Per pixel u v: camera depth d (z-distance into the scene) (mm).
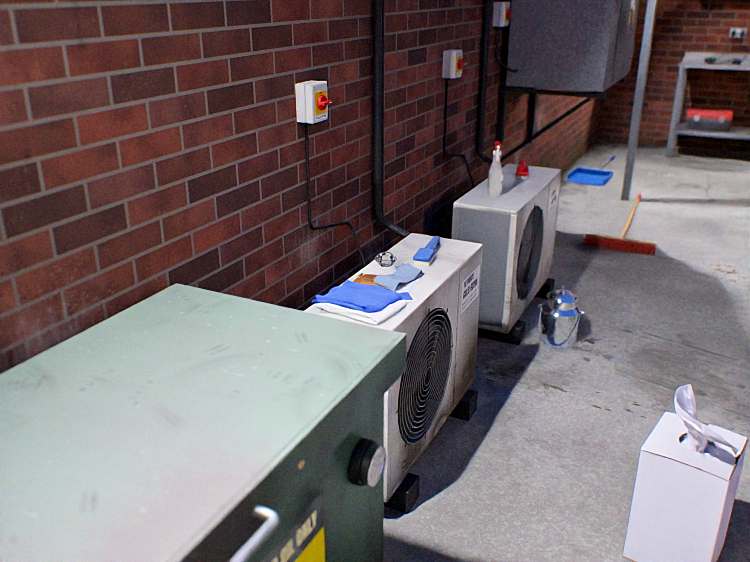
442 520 2343
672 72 7395
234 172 2134
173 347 1581
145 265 1862
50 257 1589
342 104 2650
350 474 1583
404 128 3189
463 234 3313
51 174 1554
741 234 4992
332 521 1557
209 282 2116
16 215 1493
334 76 2564
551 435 2782
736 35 6998
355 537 1692
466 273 2633
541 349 3430
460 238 3324
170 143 1869
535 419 2883
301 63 2358
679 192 5980
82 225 1654
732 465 1974
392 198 3201
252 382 1444
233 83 2059
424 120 3380
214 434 1278
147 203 1831
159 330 1657
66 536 1043
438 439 2756
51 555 1009
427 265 2541
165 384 1436
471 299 2746
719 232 5030
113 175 1713
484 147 4283
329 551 1569
